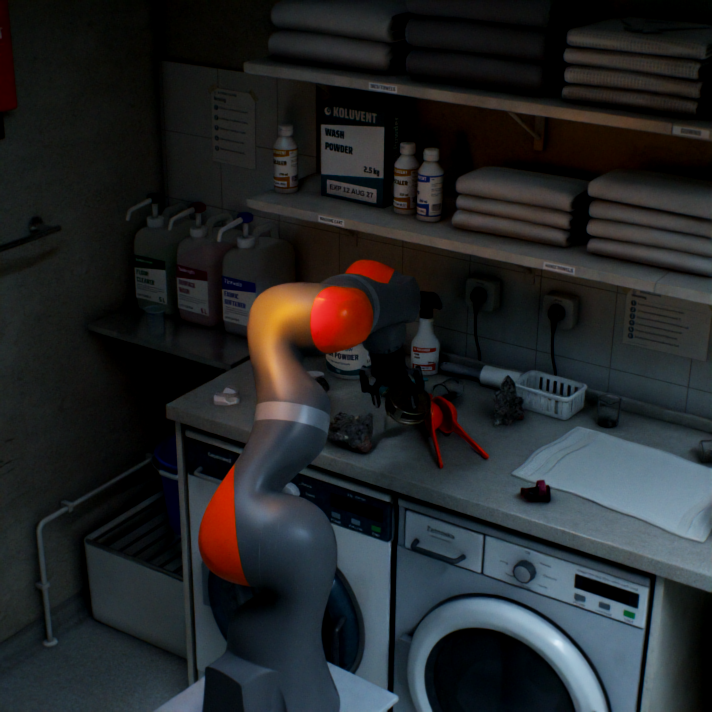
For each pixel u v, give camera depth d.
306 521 2.290
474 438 3.088
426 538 2.967
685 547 2.655
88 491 3.907
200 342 3.599
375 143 3.203
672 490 2.861
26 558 3.747
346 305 2.405
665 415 3.173
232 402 3.243
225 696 2.354
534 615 2.863
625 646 2.773
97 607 3.952
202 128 3.722
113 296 3.802
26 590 3.778
